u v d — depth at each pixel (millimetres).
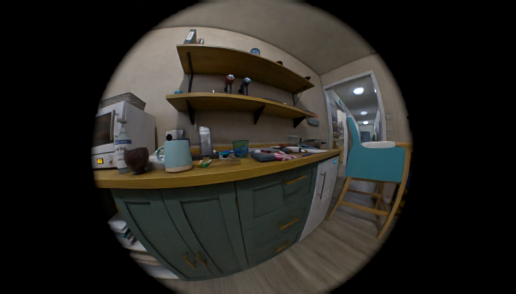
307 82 735
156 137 500
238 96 519
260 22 469
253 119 832
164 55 371
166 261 149
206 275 229
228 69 595
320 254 385
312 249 462
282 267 369
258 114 748
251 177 269
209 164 324
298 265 355
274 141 948
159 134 510
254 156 385
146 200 154
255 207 321
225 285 231
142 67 296
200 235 236
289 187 388
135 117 245
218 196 254
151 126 404
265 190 332
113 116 116
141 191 147
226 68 579
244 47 694
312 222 580
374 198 654
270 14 346
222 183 257
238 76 710
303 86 826
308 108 1183
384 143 308
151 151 413
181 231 200
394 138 410
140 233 121
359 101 1799
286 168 324
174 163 204
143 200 148
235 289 209
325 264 280
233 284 246
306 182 446
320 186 520
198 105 538
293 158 380
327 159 540
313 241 542
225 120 729
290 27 490
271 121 914
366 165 460
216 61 478
